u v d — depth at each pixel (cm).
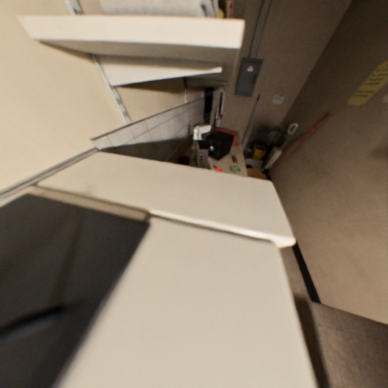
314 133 124.0
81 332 6.1
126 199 14.3
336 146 97.1
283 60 143.2
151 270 9.2
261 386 5.6
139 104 35.6
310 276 97.5
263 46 137.5
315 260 96.6
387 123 67.1
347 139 89.0
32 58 14.5
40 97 15.9
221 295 8.4
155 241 10.9
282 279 9.3
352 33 97.5
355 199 77.0
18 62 13.6
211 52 13.6
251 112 201.0
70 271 8.1
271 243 11.7
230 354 6.4
